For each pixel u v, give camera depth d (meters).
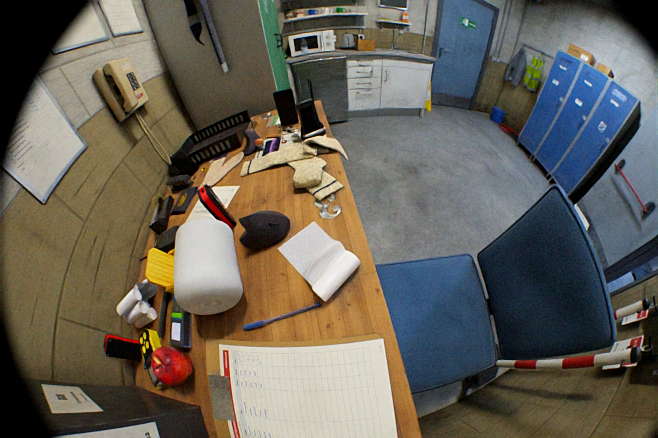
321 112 0.642
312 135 0.514
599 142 0.601
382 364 0.250
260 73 0.563
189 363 0.220
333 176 0.443
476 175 1.544
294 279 0.323
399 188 1.440
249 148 0.504
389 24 1.201
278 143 0.536
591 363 0.163
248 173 0.463
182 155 0.422
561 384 0.298
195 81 0.444
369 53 1.247
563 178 1.334
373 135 1.838
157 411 0.105
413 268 0.642
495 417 0.407
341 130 1.908
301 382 0.237
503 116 2.158
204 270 0.212
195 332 0.267
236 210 0.405
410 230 1.253
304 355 0.259
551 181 1.625
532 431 0.204
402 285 0.615
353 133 1.865
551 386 0.339
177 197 0.457
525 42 0.871
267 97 0.687
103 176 0.178
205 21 0.202
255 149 0.520
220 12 0.209
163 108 0.381
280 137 0.555
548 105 1.086
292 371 0.245
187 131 0.591
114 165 0.213
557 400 0.242
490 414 0.448
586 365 0.179
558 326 0.253
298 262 0.337
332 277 0.290
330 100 1.686
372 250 1.189
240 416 0.196
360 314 0.293
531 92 1.431
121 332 0.199
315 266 0.313
